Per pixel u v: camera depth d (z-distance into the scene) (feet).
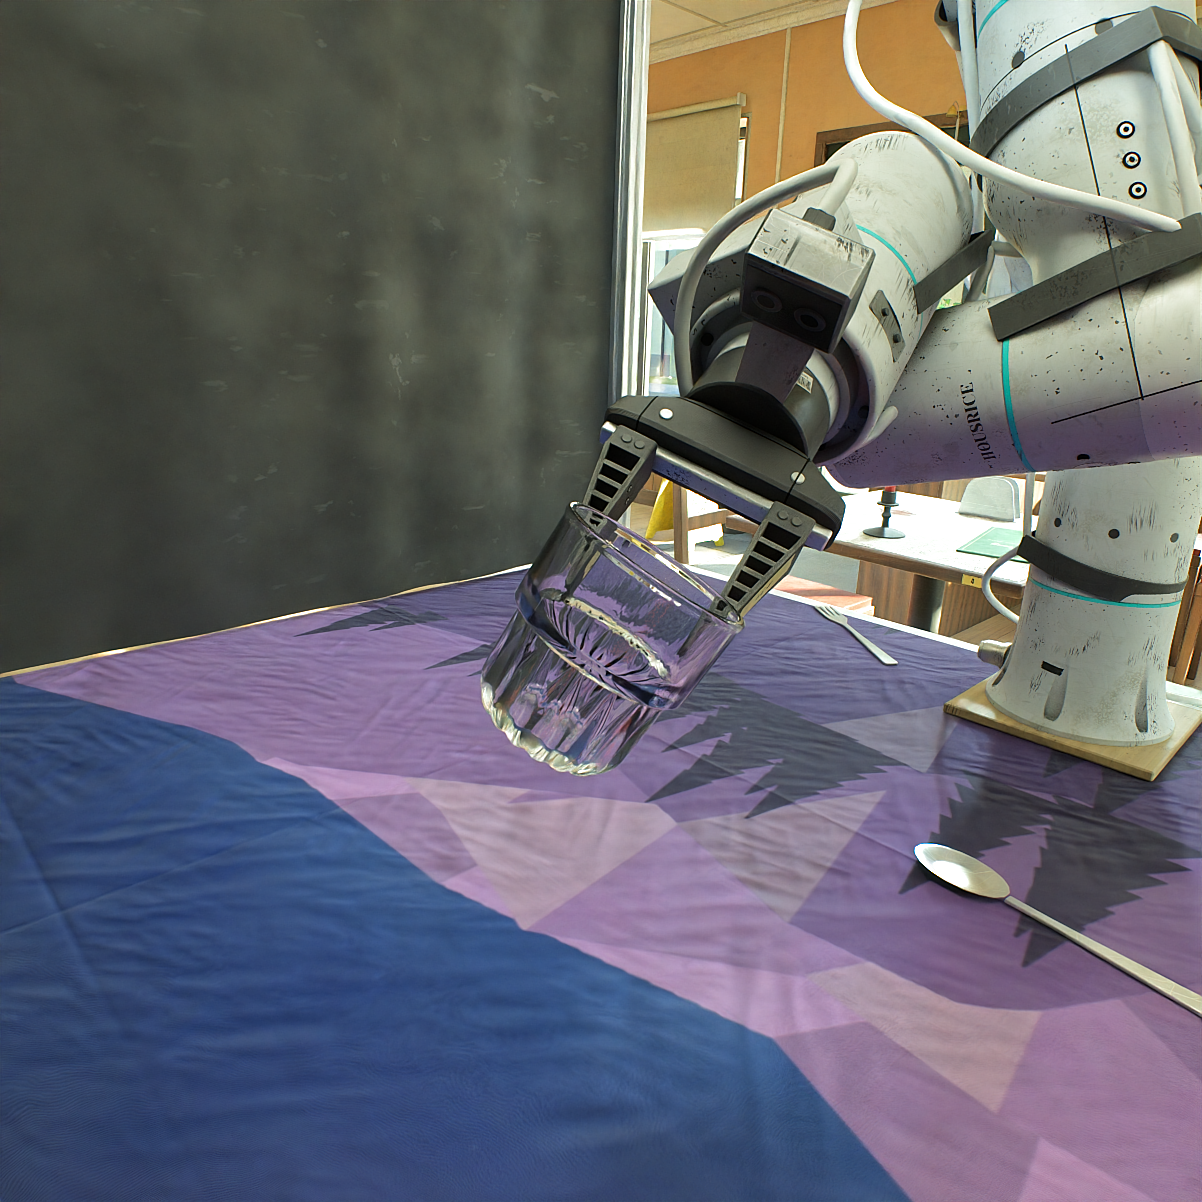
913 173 1.431
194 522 2.928
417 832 1.896
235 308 2.860
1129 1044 1.366
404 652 2.942
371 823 1.924
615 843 1.882
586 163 3.742
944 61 13.029
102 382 2.652
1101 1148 1.182
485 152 3.375
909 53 13.389
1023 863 1.852
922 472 1.621
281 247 2.929
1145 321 1.283
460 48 3.199
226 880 1.705
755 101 15.558
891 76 13.668
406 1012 1.392
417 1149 1.155
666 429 1.179
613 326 4.011
